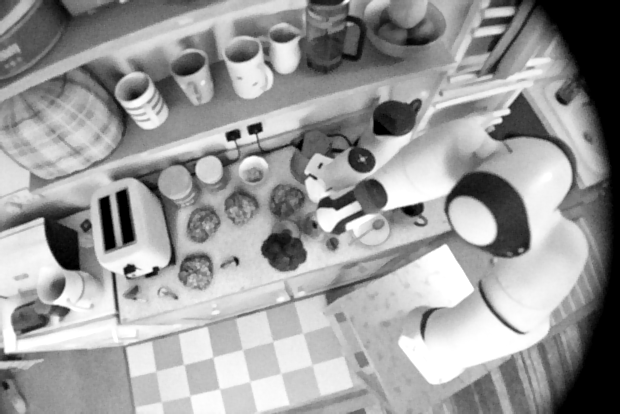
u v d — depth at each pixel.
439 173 0.447
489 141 0.414
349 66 0.679
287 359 1.702
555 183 0.337
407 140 0.868
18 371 1.859
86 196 1.117
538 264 0.355
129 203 0.901
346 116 1.062
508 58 0.777
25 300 1.066
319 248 0.983
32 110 0.519
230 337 1.778
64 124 0.553
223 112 0.679
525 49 0.745
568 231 0.339
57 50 0.430
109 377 1.785
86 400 1.754
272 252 0.891
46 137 0.557
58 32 0.430
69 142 0.589
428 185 0.480
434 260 0.934
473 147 0.407
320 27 0.563
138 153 0.674
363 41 0.575
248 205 1.024
